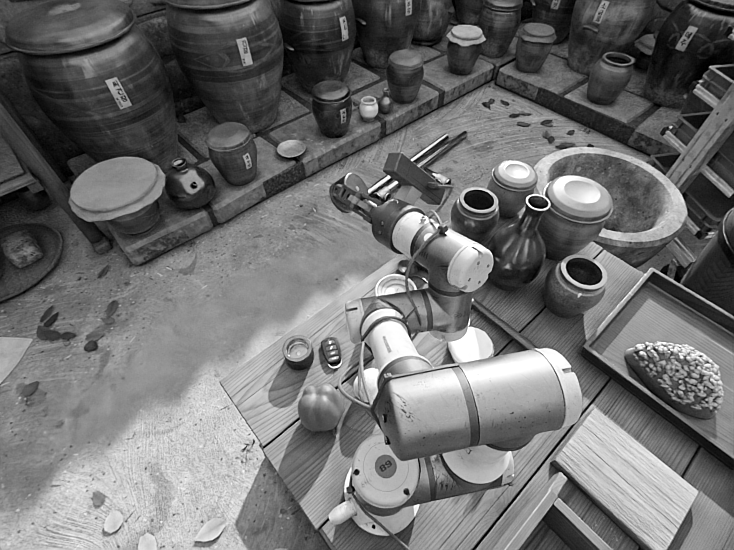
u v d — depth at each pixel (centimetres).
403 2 226.4
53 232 186.0
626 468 66.9
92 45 139.9
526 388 33.8
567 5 258.0
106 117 155.1
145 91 159.4
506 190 99.2
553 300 84.1
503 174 99.0
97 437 130.4
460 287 49.0
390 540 63.0
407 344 44.0
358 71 259.9
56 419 134.1
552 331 86.0
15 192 201.5
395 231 56.4
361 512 60.0
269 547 111.8
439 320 54.3
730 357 80.8
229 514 116.8
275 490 120.6
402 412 32.6
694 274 109.6
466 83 255.7
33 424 133.1
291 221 191.7
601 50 237.6
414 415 32.6
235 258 177.6
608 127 230.2
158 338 153.1
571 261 84.0
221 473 123.6
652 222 122.3
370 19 233.0
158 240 172.2
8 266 174.8
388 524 59.7
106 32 142.0
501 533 63.4
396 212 56.6
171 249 180.4
